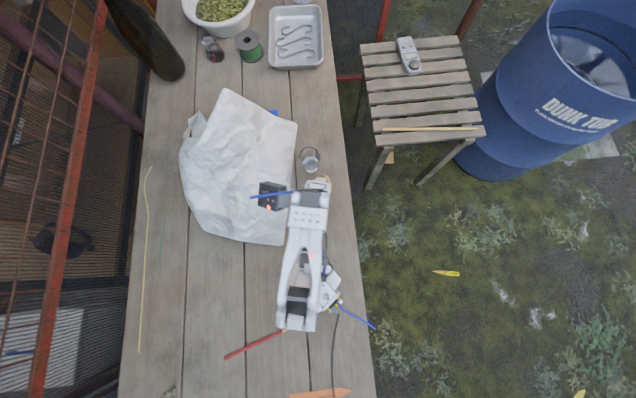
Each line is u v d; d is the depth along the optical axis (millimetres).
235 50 750
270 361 536
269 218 590
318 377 527
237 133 556
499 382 1251
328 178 593
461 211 1473
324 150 660
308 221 357
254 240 579
